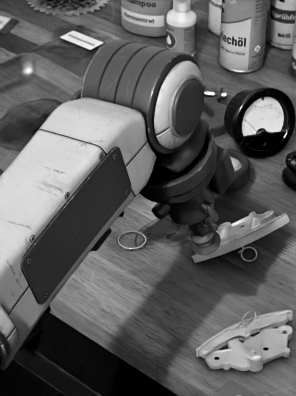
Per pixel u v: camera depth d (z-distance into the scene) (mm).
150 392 1006
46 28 1454
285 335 925
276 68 1361
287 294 983
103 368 1048
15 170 560
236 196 1117
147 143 600
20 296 531
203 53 1394
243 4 1281
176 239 1052
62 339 1079
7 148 1191
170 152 628
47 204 536
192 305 969
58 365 1116
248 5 1281
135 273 1007
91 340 1036
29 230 525
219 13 1412
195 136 647
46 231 534
